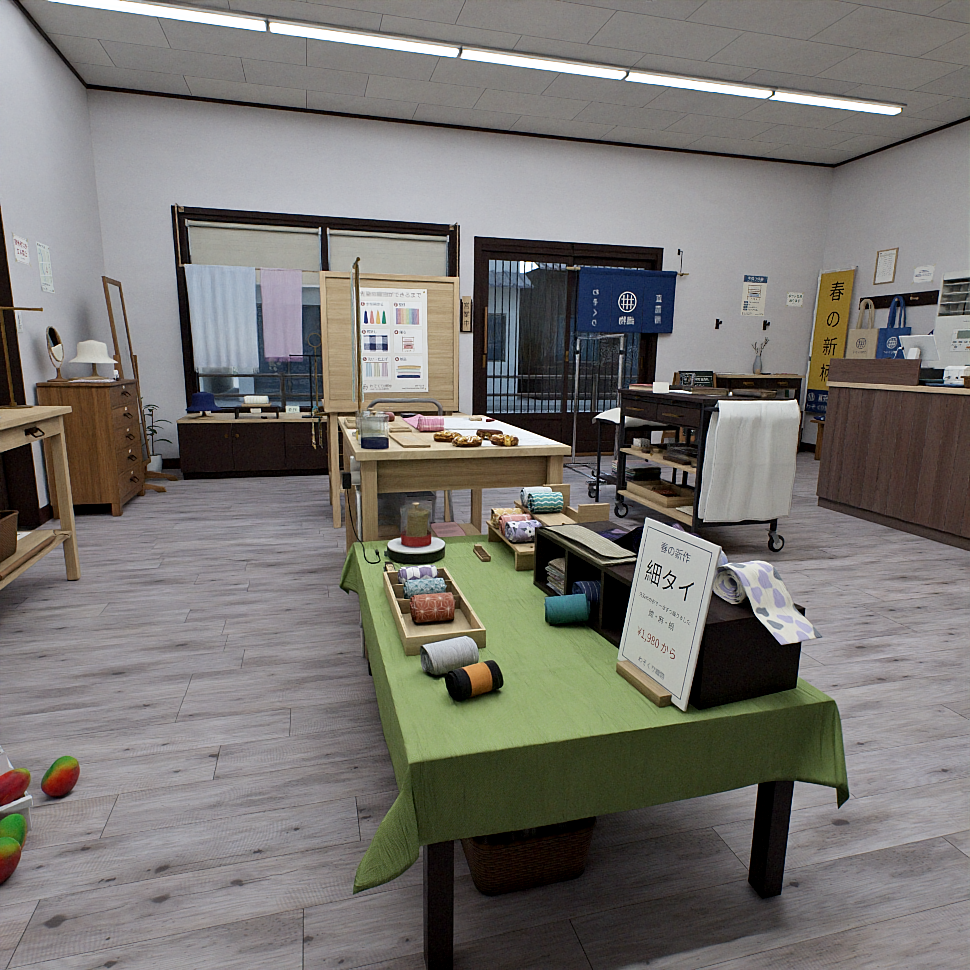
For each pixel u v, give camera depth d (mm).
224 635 2447
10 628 2487
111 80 5087
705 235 6793
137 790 1582
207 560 3320
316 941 1184
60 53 4612
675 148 6514
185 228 5571
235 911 1245
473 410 6496
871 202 6586
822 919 1246
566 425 6881
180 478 5439
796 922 1239
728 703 1169
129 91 5245
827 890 1314
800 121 5753
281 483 5289
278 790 1587
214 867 1351
